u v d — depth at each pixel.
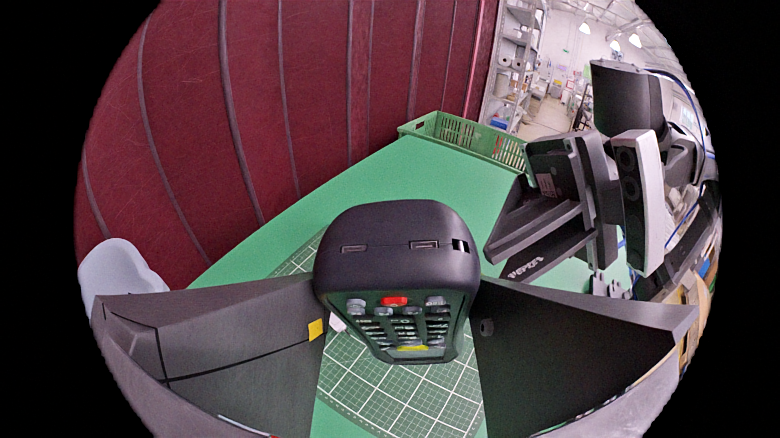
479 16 1.326
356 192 0.649
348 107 0.830
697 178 0.102
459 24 1.317
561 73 8.403
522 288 0.064
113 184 0.260
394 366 0.334
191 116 0.410
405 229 0.073
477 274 0.069
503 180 0.761
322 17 0.563
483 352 0.078
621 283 0.460
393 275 0.065
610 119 0.131
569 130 4.791
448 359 0.170
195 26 0.273
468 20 1.324
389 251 0.068
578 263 0.510
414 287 0.064
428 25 1.071
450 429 0.261
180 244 0.529
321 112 0.787
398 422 0.269
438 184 0.705
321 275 0.069
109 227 0.259
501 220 0.149
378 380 0.316
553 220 0.121
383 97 1.066
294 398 0.051
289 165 0.823
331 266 0.069
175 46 0.269
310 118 0.777
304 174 0.900
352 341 0.360
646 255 0.095
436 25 1.093
